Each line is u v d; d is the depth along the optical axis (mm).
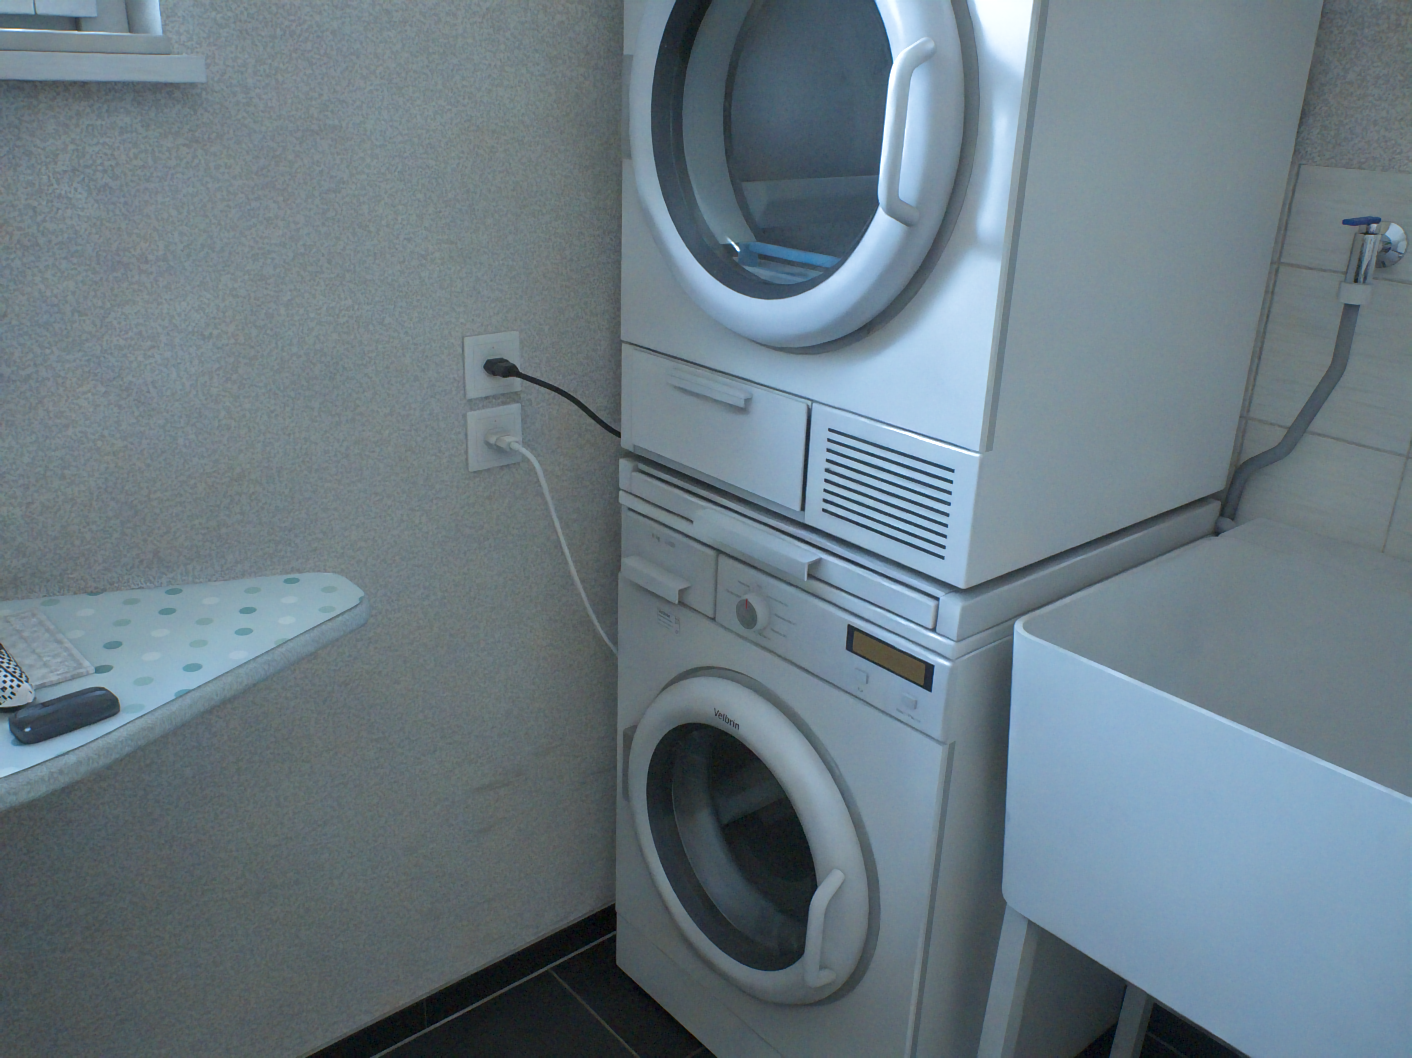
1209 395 1480
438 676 1695
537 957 1982
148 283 1291
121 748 1007
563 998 1942
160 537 1381
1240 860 1105
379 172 1421
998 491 1239
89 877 1447
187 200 1292
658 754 1696
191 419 1364
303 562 1507
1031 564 1368
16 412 1245
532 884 1939
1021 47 1068
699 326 1484
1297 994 1096
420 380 1537
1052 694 1221
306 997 1712
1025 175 1112
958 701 1311
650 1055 1837
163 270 1297
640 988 1968
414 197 1458
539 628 1789
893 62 1129
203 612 1215
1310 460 1531
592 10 1540
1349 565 1436
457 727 1744
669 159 1420
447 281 1521
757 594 1494
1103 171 1191
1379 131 1399
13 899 1395
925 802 1360
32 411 1254
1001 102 1095
